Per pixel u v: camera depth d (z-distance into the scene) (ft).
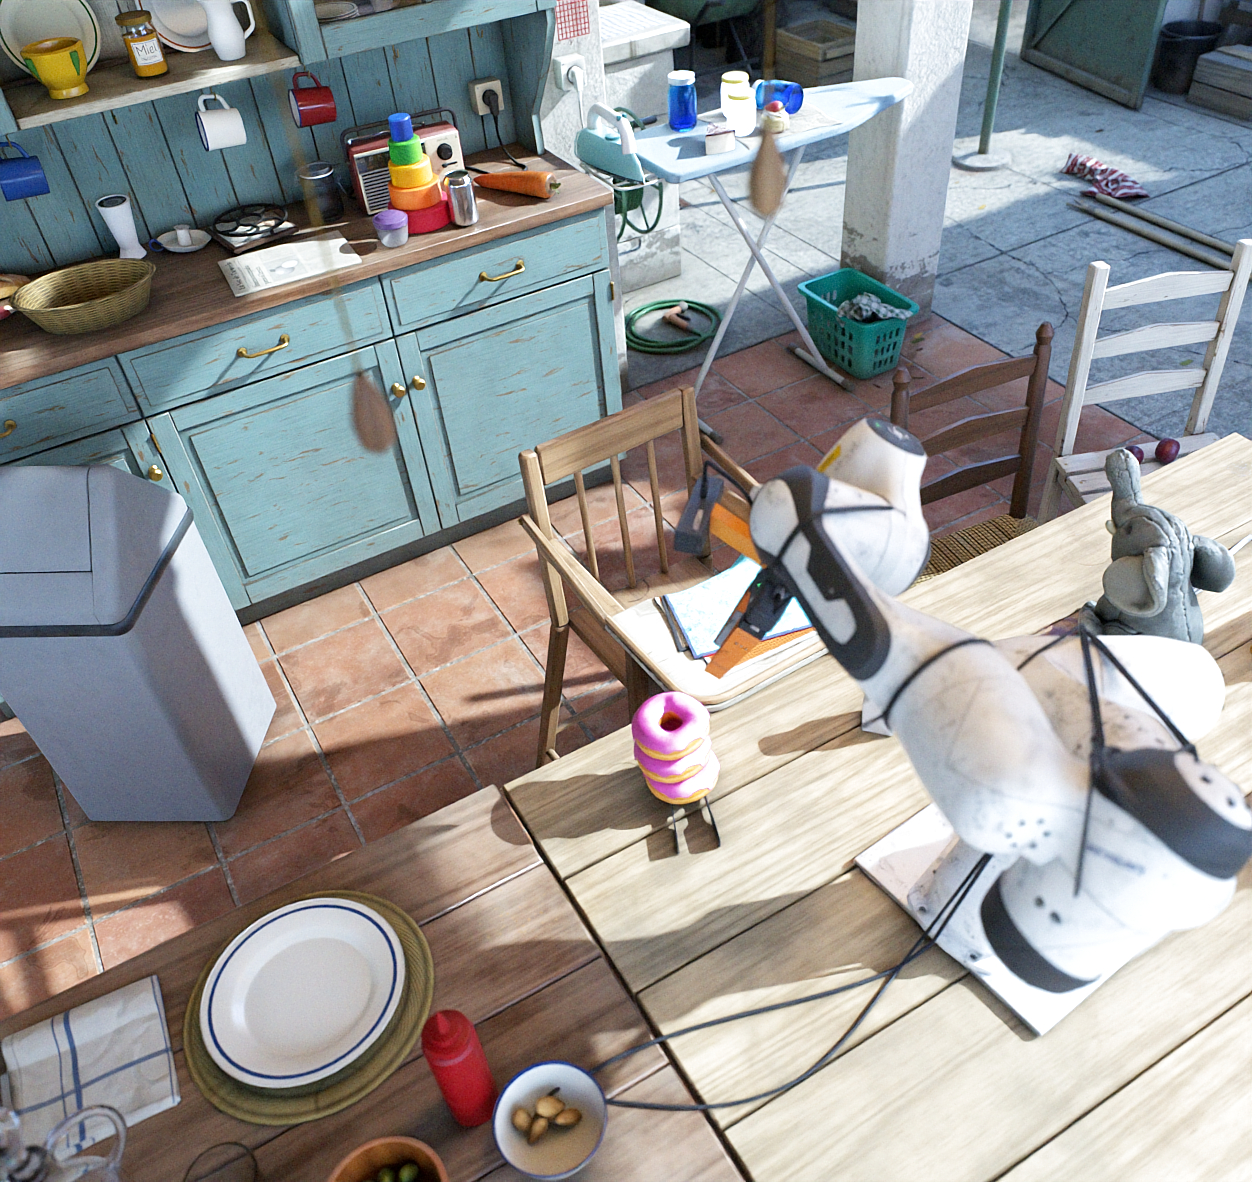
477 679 8.881
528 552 10.039
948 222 14.436
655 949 4.269
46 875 7.755
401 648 9.209
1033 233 14.032
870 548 3.310
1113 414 10.995
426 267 8.265
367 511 9.305
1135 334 7.569
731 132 9.152
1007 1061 3.858
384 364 8.563
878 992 4.078
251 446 8.407
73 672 6.858
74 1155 3.838
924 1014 4.004
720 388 11.845
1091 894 2.516
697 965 4.207
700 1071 3.906
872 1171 3.623
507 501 10.015
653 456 6.306
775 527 3.260
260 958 4.292
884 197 11.366
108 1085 4.002
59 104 7.026
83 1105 3.952
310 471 8.797
